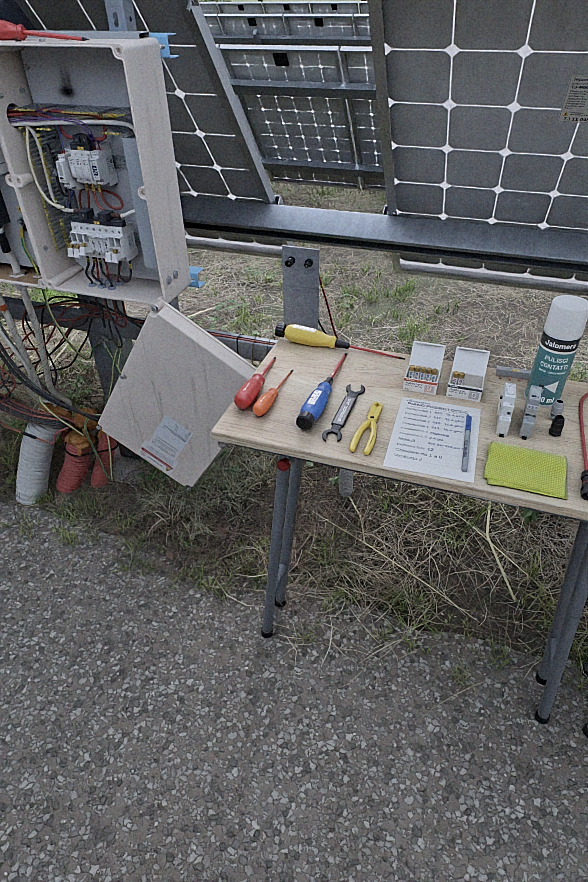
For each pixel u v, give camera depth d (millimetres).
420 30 1283
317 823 1294
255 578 1797
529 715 1474
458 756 1400
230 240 2449
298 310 1549
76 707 1509
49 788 1359
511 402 991
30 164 1336
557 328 980
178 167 2027
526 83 1346
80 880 1219
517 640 1641
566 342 987
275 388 1118
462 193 1781
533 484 907
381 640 1643
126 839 1276
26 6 1498
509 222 1860
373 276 3616
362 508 2002
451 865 1230
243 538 1930
